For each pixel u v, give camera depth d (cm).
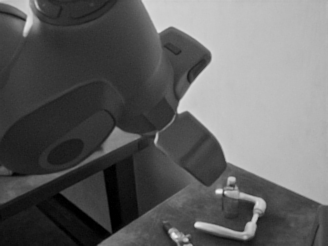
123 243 82.6
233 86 105.1
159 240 82.9
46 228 220.0
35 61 27.6
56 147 29.9
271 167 105.4
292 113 94.5
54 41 26.7
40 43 27.2
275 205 91.5
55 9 26.5
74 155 32.1
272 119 99.5
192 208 91.9
